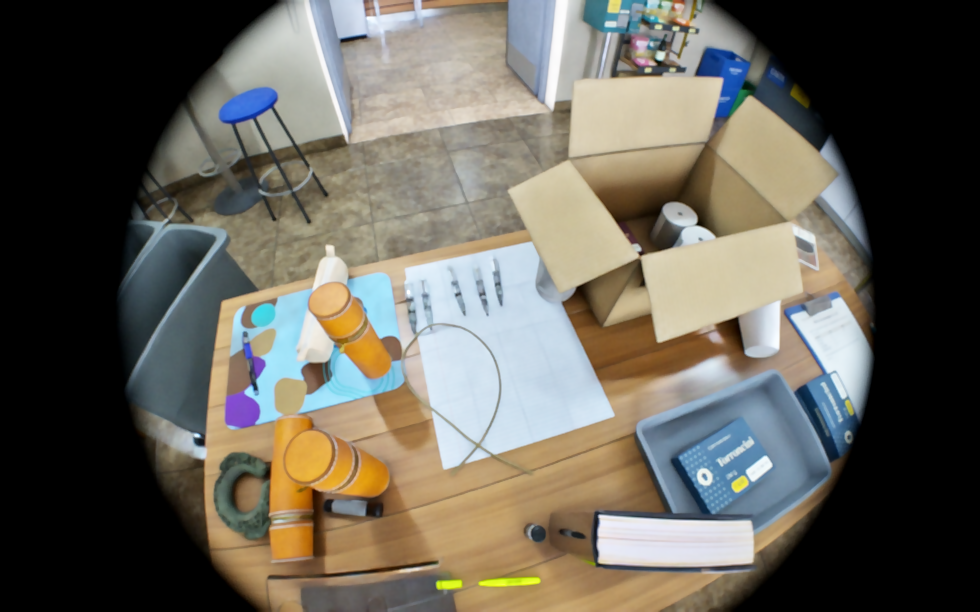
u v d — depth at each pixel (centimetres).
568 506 48.0
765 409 55.2
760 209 58.0
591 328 64.5
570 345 62.4
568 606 40.9
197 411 79.0
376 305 66.2
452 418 54.9
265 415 53.8
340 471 33.4
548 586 42.3
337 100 238.3
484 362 60.3
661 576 42.5
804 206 50.6
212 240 81.6
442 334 63.3
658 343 62.9
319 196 218.8
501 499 48.5
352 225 203.3
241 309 65.3
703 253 48.9
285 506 41.7
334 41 251.4
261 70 188.3
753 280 51.0
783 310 67.4
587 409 55.9
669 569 24.5
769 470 47.2
